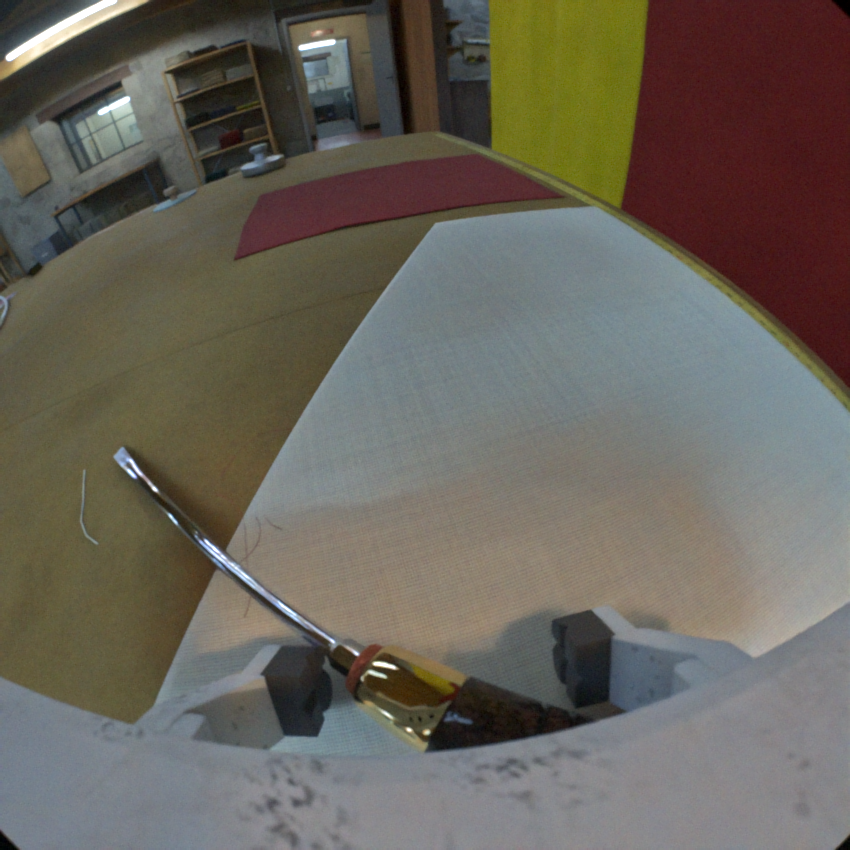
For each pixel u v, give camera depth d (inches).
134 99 115.74
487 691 2.59
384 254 9.06
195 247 11.93
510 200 11.27
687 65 27.82
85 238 144.37
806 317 28.52
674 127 35.40
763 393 5.16
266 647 3.04
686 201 39.89
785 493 3.96
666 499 4.23
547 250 8.60
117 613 3.73
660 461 4.58
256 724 2.31
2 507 4.90
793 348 5.94
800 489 3.93
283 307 7.88
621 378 5.59
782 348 5.91
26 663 3.05
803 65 15.43
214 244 11.68
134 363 7.34
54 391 7.23
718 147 30.75
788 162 23.05
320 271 8.82
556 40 45.82
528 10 46.26
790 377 5.37
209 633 3.61
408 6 96.98
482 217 10.26
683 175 38.28
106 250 15.74
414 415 5.48
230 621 3.71
